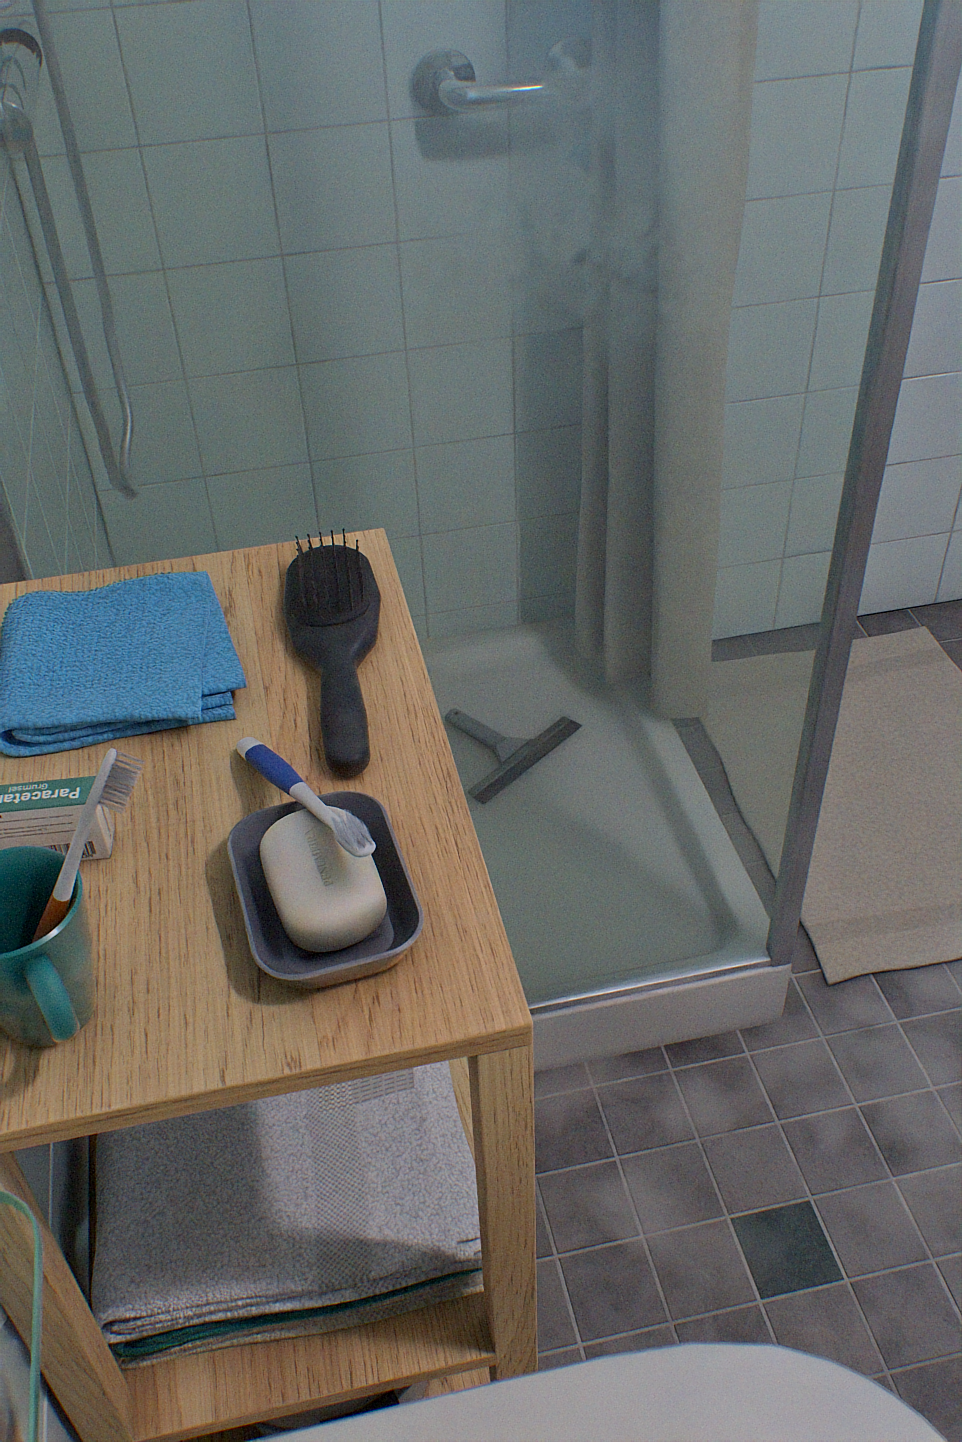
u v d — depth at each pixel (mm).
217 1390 887
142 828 774
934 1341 1405
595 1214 1523
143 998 683
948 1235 1492
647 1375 563
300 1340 910
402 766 806
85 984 648
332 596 901
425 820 772
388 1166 937
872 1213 1514
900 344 1101
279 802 786
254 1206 920
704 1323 1427
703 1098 1631
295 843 708
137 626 886
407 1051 657
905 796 1998
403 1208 911
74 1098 640
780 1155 1571
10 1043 665
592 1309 1442
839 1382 558
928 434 2116
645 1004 1624
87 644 873
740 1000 1663
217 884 740
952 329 2001
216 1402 881
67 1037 607
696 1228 1507
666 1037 1680
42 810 726
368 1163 941
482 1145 728
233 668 855
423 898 727
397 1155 943
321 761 812
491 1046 669
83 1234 987
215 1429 880
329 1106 978
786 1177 1550
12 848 646
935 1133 1586
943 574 2317
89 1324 793
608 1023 1633
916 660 2233
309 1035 663
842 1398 554
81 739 826
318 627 883
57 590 954
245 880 718
